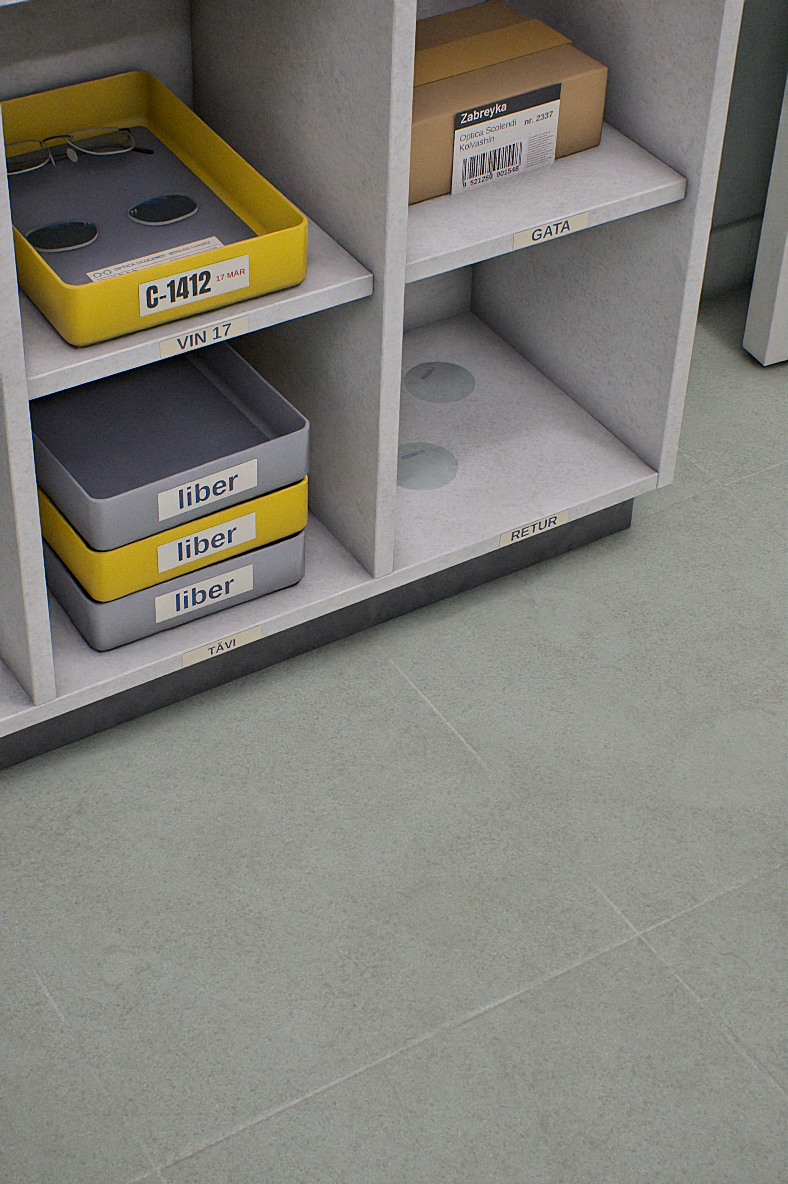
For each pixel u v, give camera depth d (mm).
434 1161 1419
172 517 1595
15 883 1595
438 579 1841
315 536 1768
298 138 1589
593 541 1931
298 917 1578
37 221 1578
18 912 1574
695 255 1711
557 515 1807
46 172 1634
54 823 1643
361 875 1612
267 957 1548
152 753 1705
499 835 1648
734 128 2134
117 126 1690
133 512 1570
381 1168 1414
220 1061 1476
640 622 1847
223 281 1491
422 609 1851
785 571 1907
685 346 1770
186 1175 1405
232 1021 1503
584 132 1692
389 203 1504
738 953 1565
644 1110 1456
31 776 1681
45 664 1580
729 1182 1414
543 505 1810
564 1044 1497
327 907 1587
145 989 1522
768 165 2194
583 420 1906
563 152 1692
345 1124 1440
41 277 1464
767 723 1754
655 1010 1522
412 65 1444
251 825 1648
